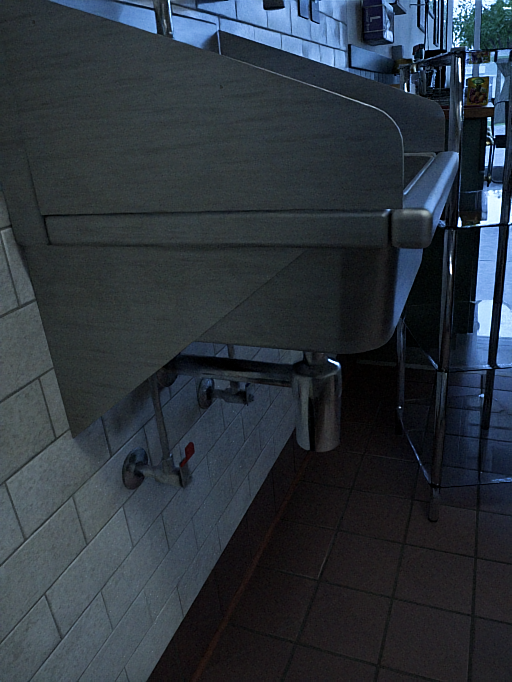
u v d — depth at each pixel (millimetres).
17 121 455
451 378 1906
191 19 702
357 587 1115
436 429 1167
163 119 404
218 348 955
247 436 1114
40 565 576
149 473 718
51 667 601
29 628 565
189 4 774
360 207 377
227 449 1024
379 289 452
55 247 507
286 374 698
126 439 713
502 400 1741
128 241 461
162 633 838
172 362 761
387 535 1244
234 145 392
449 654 955
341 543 1234
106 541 686
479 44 5589
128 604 743
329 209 386
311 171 379
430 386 1867
